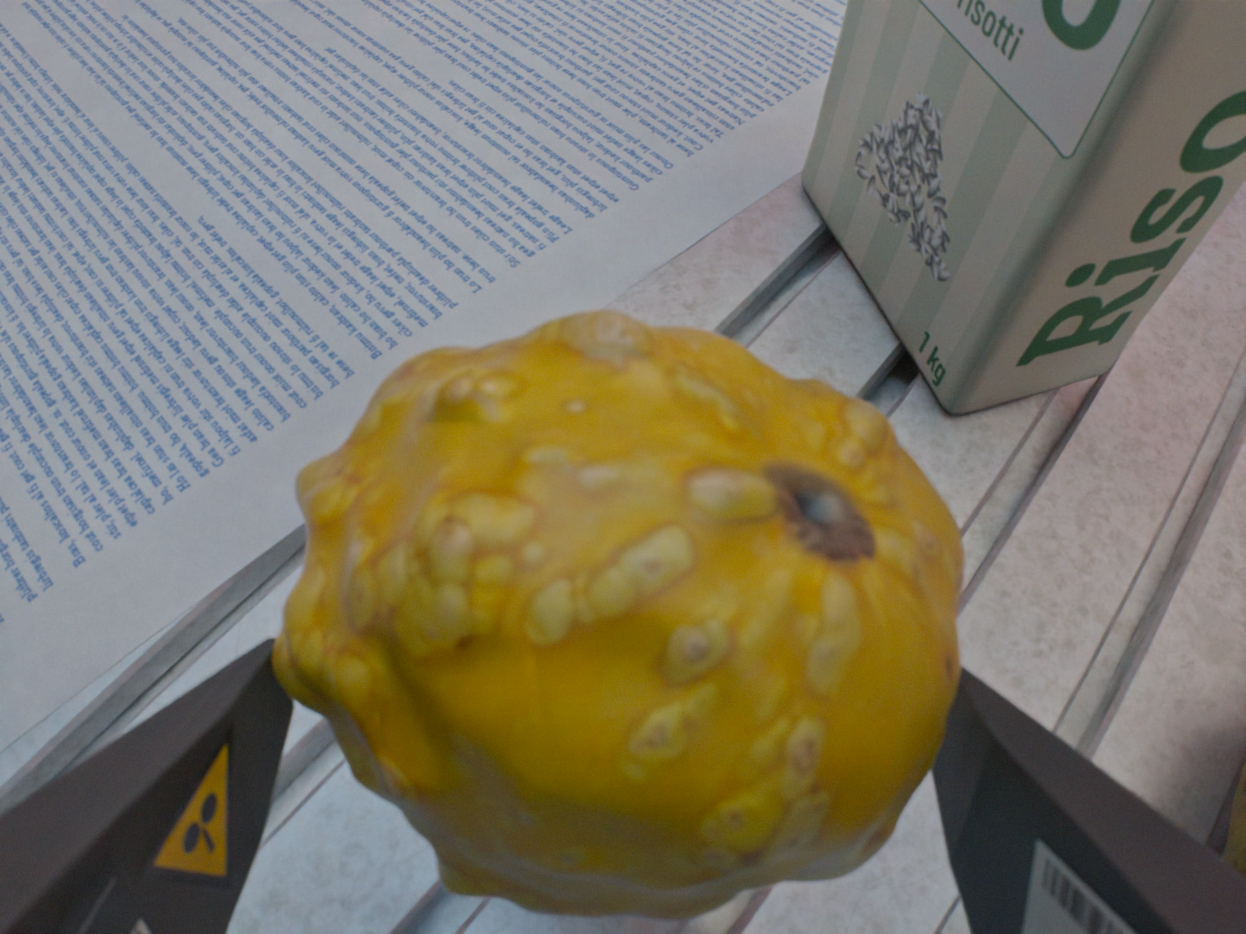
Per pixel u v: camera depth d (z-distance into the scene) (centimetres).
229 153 28.3
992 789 8.3
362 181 27.7
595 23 32.6
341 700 7.5
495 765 6.7
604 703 6.3
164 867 7.2
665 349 7.9
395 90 30.2
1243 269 27.7
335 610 7.7
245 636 20.1
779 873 7.1
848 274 26.5
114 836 6.6
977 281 20.9
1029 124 17.6
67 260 25.8
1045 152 17.5
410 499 7.4
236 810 8.5
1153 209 18.0
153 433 22.7
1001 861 8.1
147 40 31.6
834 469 7.7
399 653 6.9
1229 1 13.4
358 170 28.0
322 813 18.2
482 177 28.0
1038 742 8.1
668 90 30.6
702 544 6.5
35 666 19.4
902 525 7.5
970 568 23.0
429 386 8.4
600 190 27.9
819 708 6.4
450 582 6.5
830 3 34.1
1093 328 21.9
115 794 6.9
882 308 25.3
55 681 19.3
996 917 8.2
